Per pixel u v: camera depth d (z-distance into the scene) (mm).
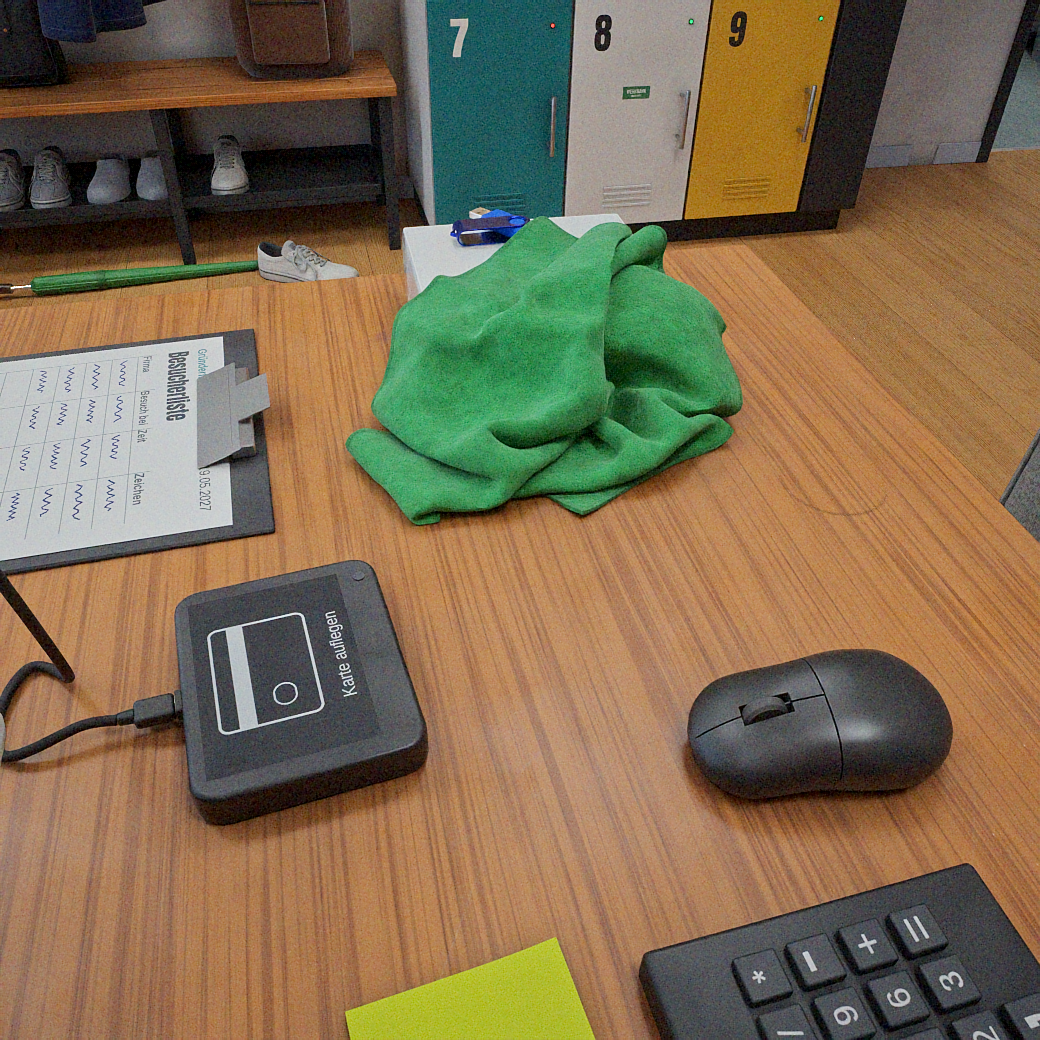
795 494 531
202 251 2461
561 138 2258
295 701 386
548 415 511
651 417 538
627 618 453
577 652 436
